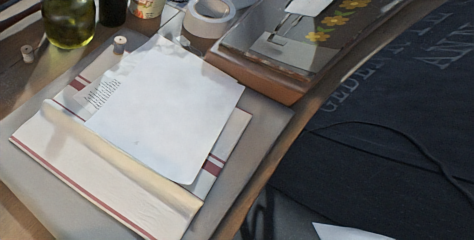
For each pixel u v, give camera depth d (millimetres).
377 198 1212
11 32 699
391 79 1533
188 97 539
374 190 1229
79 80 576
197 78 566
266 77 522
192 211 414
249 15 606
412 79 1526
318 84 570
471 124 1389
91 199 430
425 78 1524
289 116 512
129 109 527
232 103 527
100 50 632
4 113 554
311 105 542
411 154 1316
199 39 662
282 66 518
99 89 560
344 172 1266
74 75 590
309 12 467
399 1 582
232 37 569
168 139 487
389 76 1544
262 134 493
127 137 487
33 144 490
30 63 634
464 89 1481
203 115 514
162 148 477
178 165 456
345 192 1219
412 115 1417
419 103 1450
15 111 539
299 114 531
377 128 1383
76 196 438
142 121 511
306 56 528
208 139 480
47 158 473
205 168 455
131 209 420
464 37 1639
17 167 467
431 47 1623
